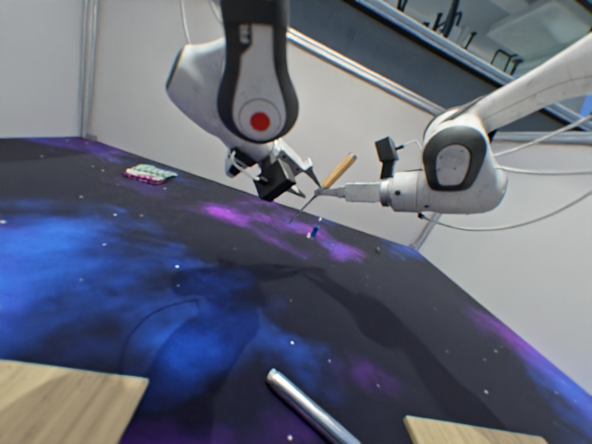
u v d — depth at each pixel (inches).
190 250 21.88
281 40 8.32
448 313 30.37
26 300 12.53
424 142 15.71
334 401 13.73
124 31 35.47
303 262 28.16
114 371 11.07
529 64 139.68
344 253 35.94
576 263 29.33
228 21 7.58
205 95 12.23
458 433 14.38
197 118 13.14
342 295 24.65
